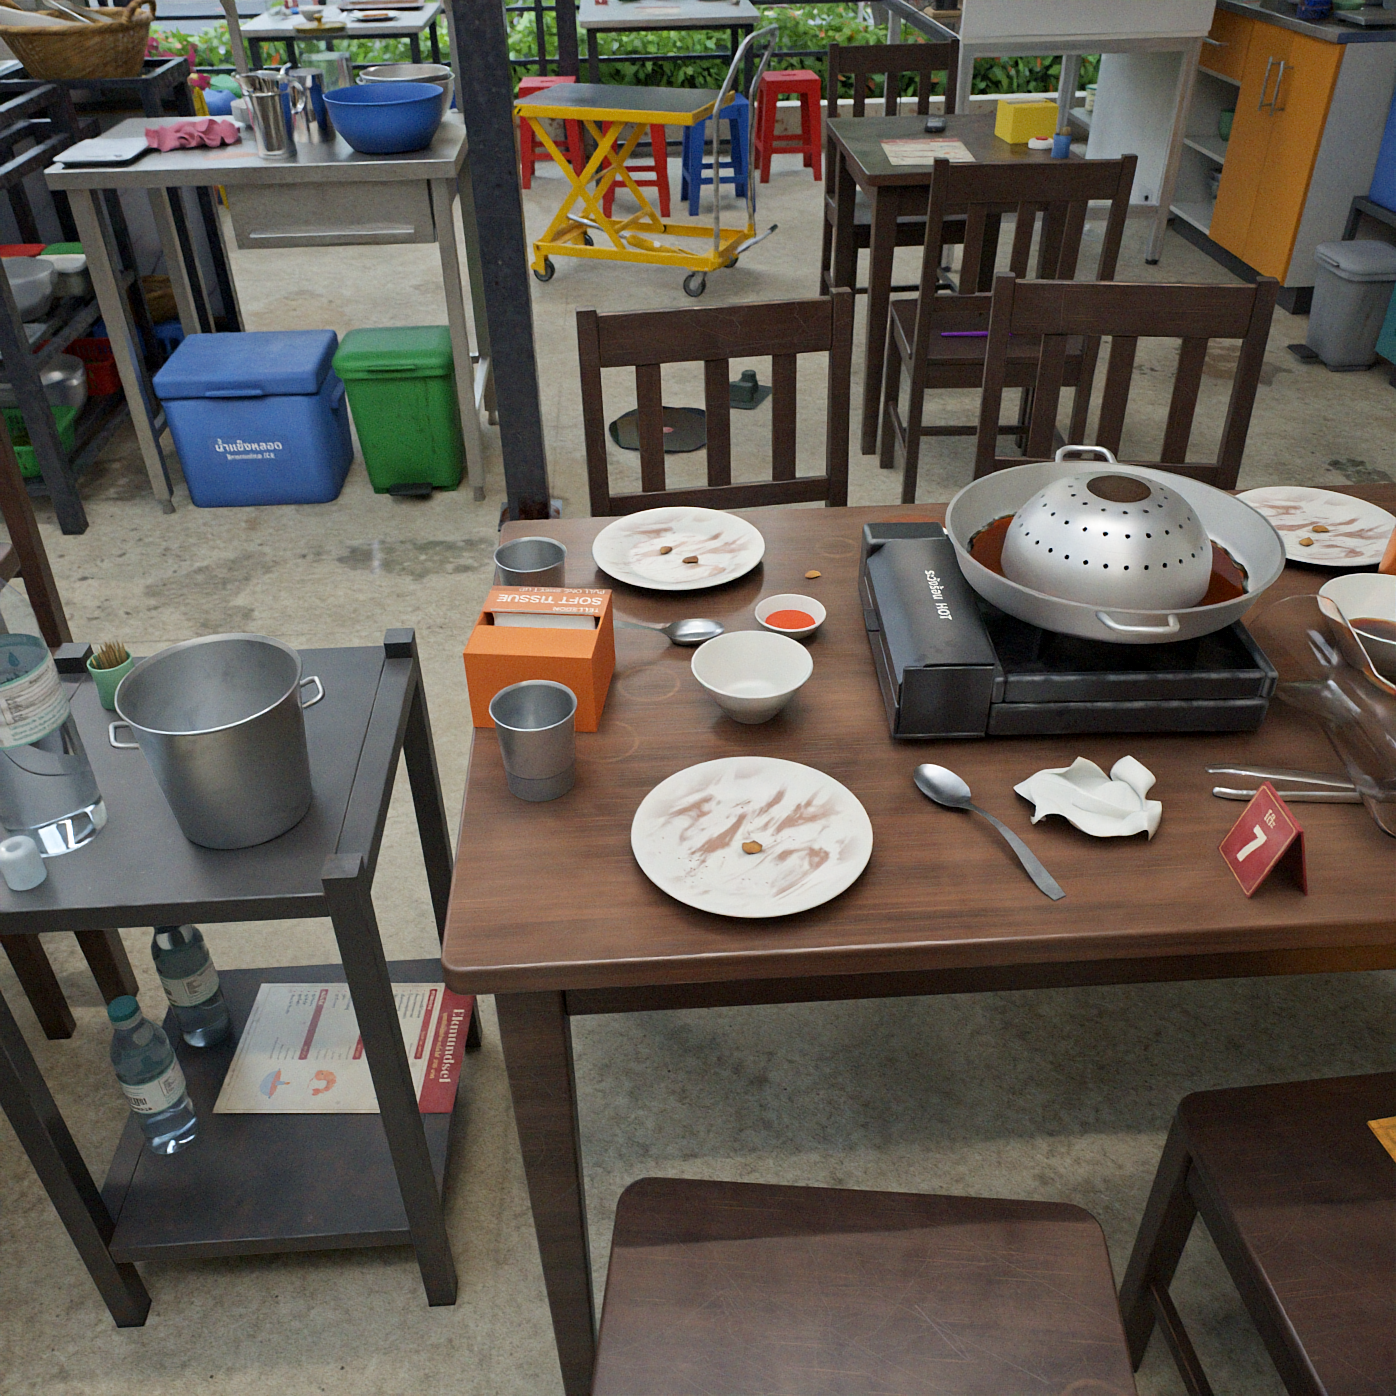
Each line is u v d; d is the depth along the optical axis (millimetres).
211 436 3174
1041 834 1059
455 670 2640
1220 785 1108
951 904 993
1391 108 3932
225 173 2779
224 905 1118
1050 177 2586
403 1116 1298
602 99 4539
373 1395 1423
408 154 2836
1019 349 2875
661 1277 1059
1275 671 1115
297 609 2859
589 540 1509
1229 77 4642
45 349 3084
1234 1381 1419
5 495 1789
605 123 5423
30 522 1822
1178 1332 1269
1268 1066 1772
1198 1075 1761
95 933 1808
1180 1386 1415
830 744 1167
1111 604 1119
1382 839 1046
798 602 1346
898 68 3954
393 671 1409
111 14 3610
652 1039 1830
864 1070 1778
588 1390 1394
